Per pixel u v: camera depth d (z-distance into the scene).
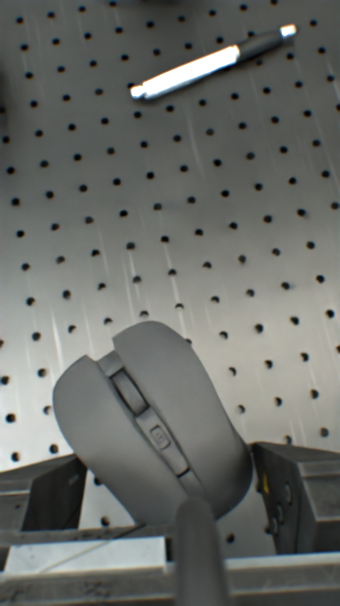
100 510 0.323
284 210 0.365
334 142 0.376
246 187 0.369
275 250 0.364
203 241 0.361
